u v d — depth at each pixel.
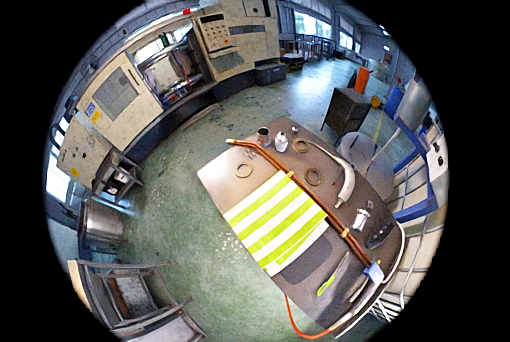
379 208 0.215
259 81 2.082
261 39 1.280
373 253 0.167
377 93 1.760
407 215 0.136
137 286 0.656
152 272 0.906
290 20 2.102
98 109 0.579
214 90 1.854
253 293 0.748
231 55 1.385
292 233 0.253
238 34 1.060
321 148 0.335
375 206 0.223
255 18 0.811
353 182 0.254
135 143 1.430
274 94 1.918
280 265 0.226
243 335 0.495
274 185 0.315
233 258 0.928
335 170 0.303
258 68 1.841
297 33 2.667
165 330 0.306
